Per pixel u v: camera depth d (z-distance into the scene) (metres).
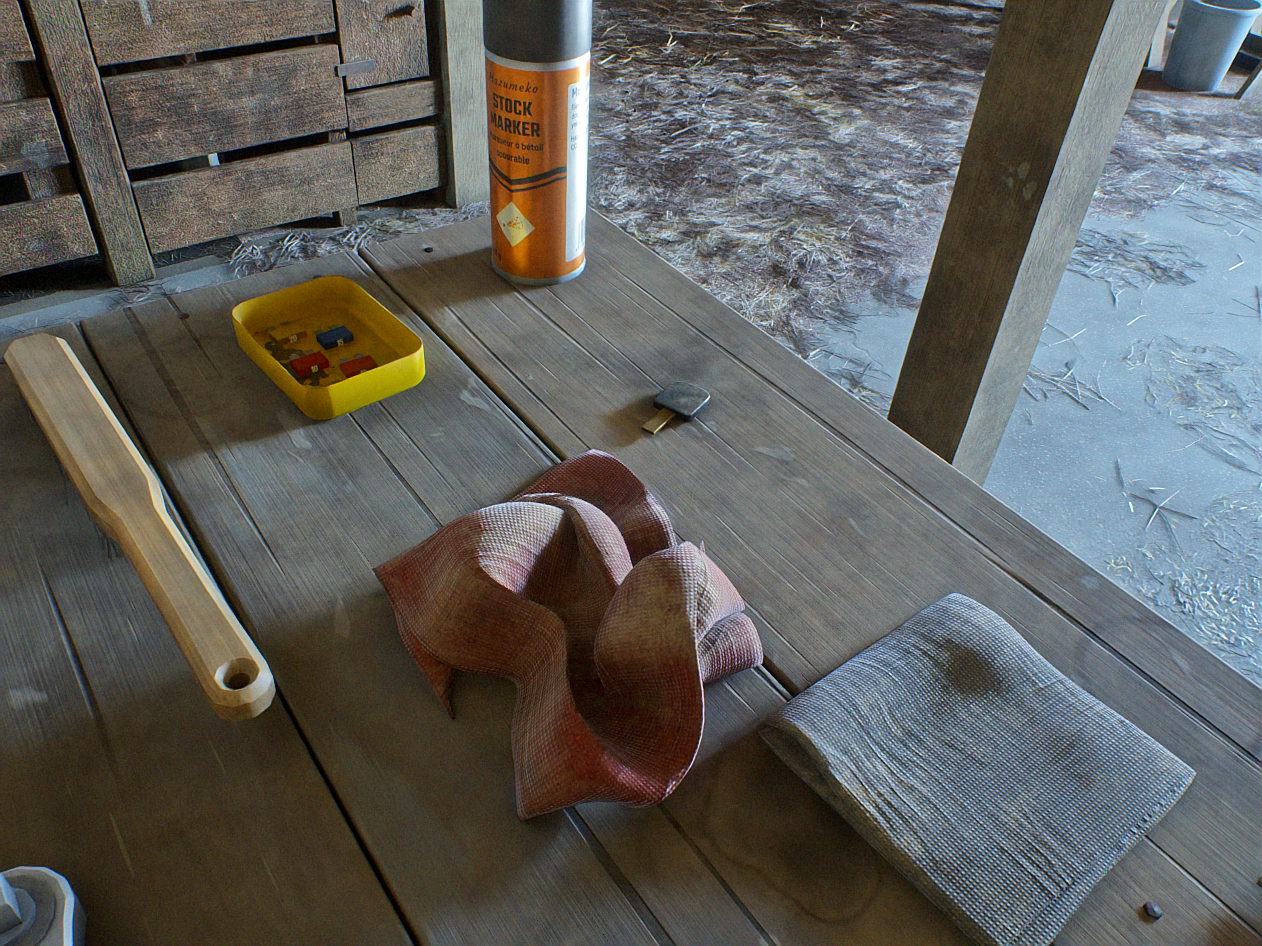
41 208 2.091
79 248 2.180
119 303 2.221
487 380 0.602
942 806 0.393
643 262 0.717
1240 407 2.159
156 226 2.247
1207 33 3.521
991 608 0.483
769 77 3.529
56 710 0.412
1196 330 2.394
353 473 0.531
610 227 0.754
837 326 2.321
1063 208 1.298
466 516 0.447
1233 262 2.668
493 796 0.393
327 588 0.470
